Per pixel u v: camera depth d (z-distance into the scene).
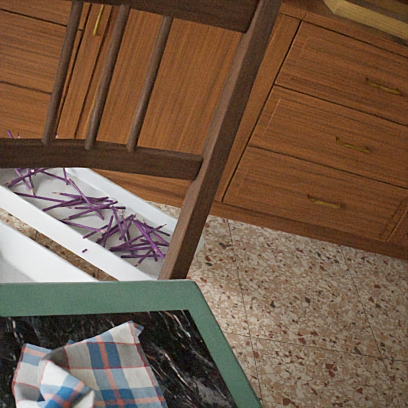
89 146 0.877
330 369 1.680
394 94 1.809
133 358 0.860
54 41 1.640
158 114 1.796
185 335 0.930
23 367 0.785
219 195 1.969
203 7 0.824
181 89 1.758
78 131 1.811
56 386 0.736
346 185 1.980
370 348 1.803
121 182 1.973
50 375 0.750
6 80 1.694
